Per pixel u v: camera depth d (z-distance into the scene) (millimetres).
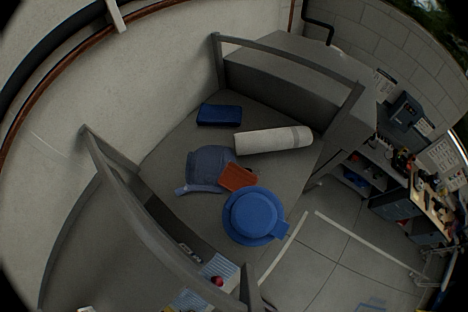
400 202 1015
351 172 1586
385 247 1245
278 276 1356
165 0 205
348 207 1670
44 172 175
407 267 889
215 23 401
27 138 114
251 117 544
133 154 441
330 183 1869
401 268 939
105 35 163
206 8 333
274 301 1186
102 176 184
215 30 423
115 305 175
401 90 795
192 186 416
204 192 420
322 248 1461
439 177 713
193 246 551
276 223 231
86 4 98
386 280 944
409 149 1046
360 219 1556
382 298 782
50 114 158
